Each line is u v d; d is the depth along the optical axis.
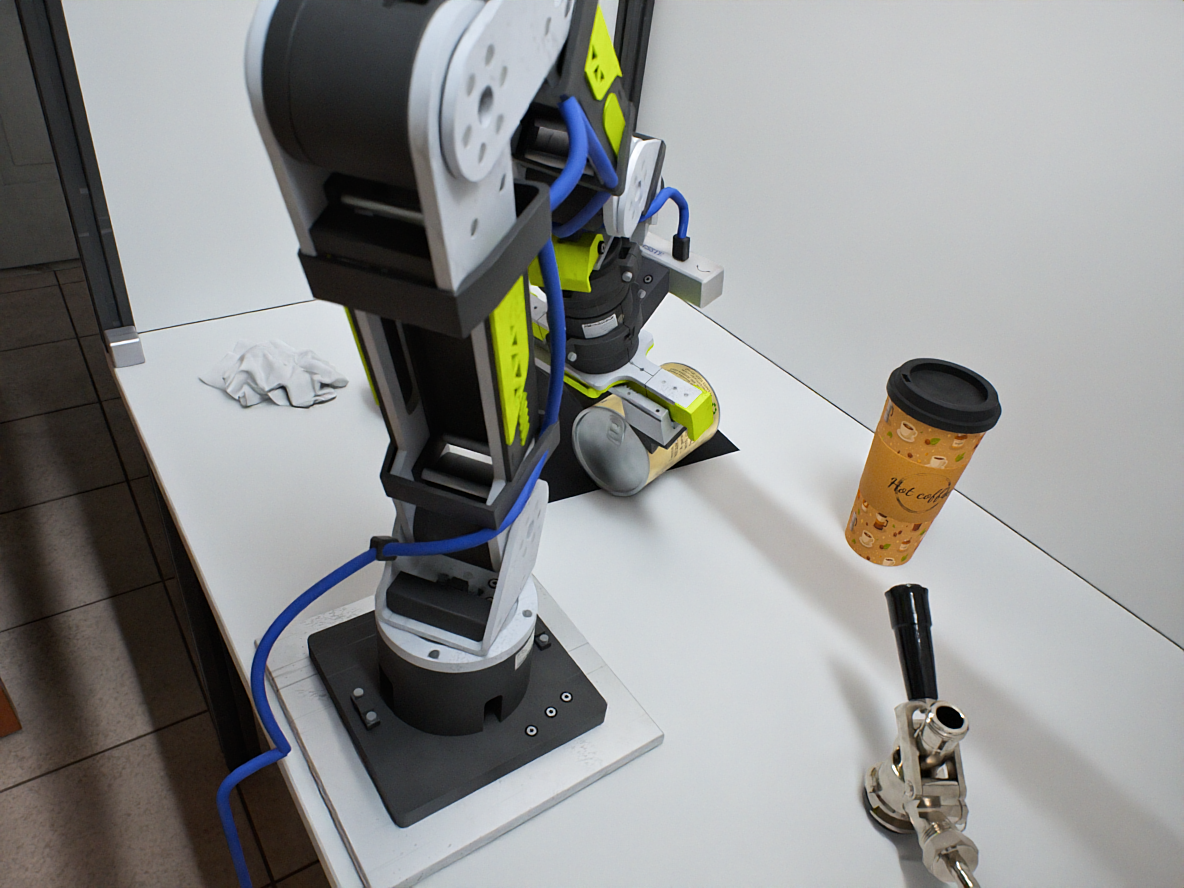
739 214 0.916
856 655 0.608
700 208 0.964
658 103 0.974
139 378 0.781
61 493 1.645
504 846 0.468
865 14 0.727
